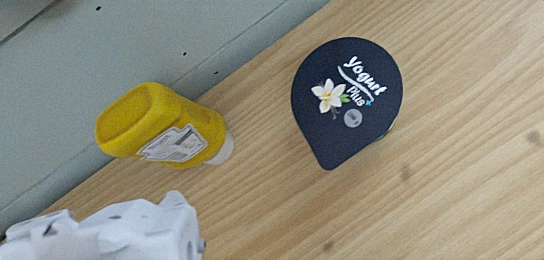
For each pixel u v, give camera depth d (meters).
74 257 0.137
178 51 0.453
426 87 0.391
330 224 0.368
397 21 0.435
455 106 0.373
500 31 0.388
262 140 0.433
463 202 0.336
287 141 0.421
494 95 0.364
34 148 0.453
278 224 0.386
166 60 0.454
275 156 0.419
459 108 0.370
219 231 0.405
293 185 0.398
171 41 0.437
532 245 0.306
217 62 0.500
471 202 0.333
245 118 0.453
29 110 0.410
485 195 0.332
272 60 0.475
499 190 0.330
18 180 0.479
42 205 0.538
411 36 0.421
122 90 0.455
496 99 0.362
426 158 0.362
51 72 0.389
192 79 0.501
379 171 0.372
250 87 0.470
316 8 0.519
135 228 0.145
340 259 0.352
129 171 0.482
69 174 0.518
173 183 0.451
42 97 0.406
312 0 0.503
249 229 0.395
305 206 0.384
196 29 0.442
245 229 0.396
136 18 0.392
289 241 0.375
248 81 0.475
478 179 0.339
